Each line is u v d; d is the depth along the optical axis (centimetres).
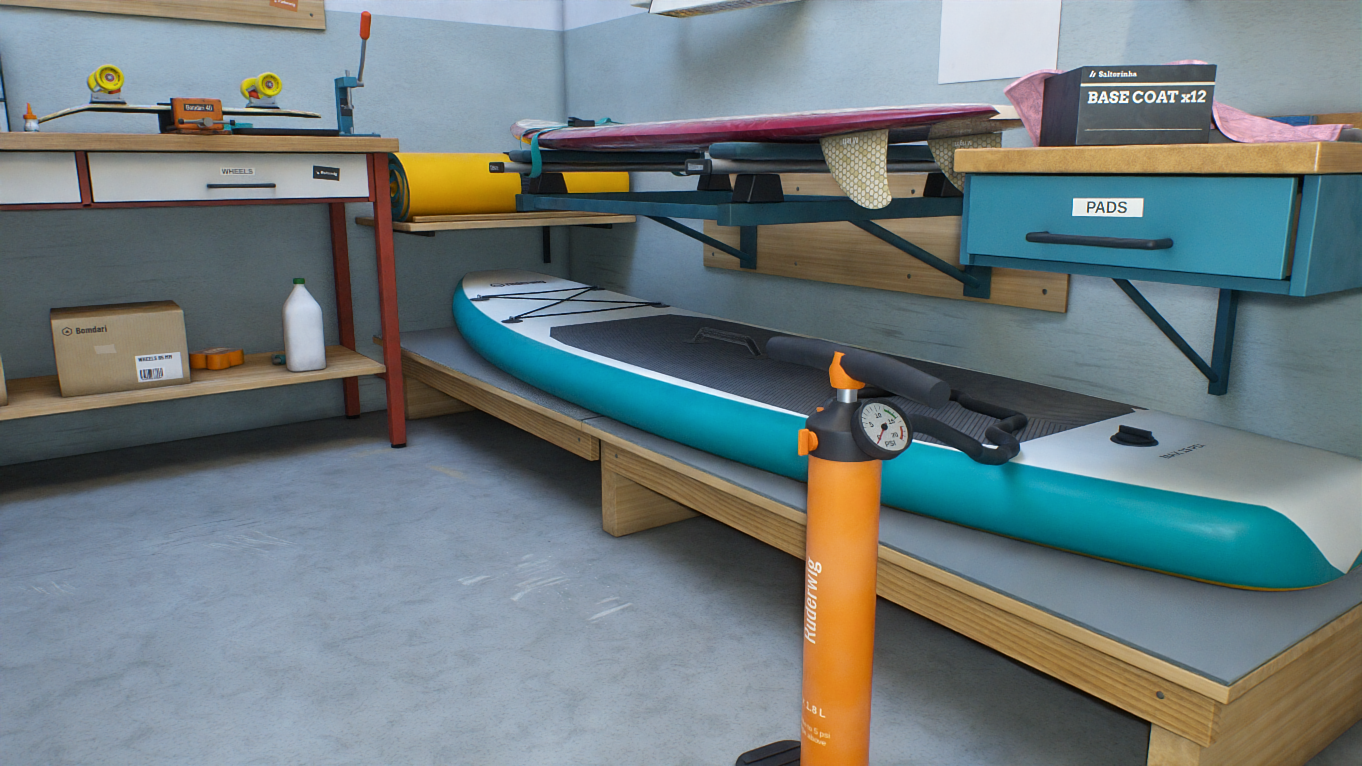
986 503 137.5
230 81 290.5
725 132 173.3
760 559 206.7
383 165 272.2
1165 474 130.6
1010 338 213.4
